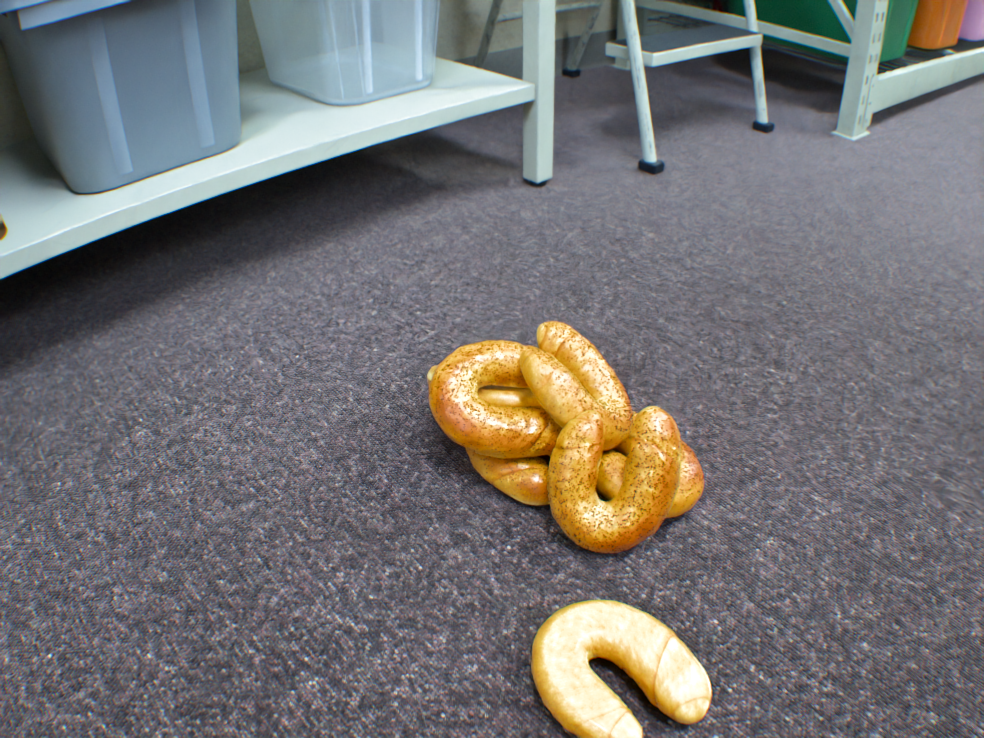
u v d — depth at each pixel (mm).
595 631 571
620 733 505
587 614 584
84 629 611
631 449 653
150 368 929
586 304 1028
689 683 530
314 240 1201
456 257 1142
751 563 668
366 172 1430
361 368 920
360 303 1041
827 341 951
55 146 864
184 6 835
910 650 578
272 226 1250
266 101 1196
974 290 1061
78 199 900
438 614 635
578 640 566
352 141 1047
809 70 2125
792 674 572
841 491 735
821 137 1607
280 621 628
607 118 1675
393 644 610
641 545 691
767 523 706
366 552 691
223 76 932
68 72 785
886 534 685
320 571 672
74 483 761
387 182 1386
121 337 990
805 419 827
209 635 614
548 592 651
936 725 517
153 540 699
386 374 910
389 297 1052
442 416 710
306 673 586
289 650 604
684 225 1223
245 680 579
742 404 852
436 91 1196
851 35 1510
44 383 908
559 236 1193
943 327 977
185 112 921
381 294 1059
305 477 770
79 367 935
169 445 811
